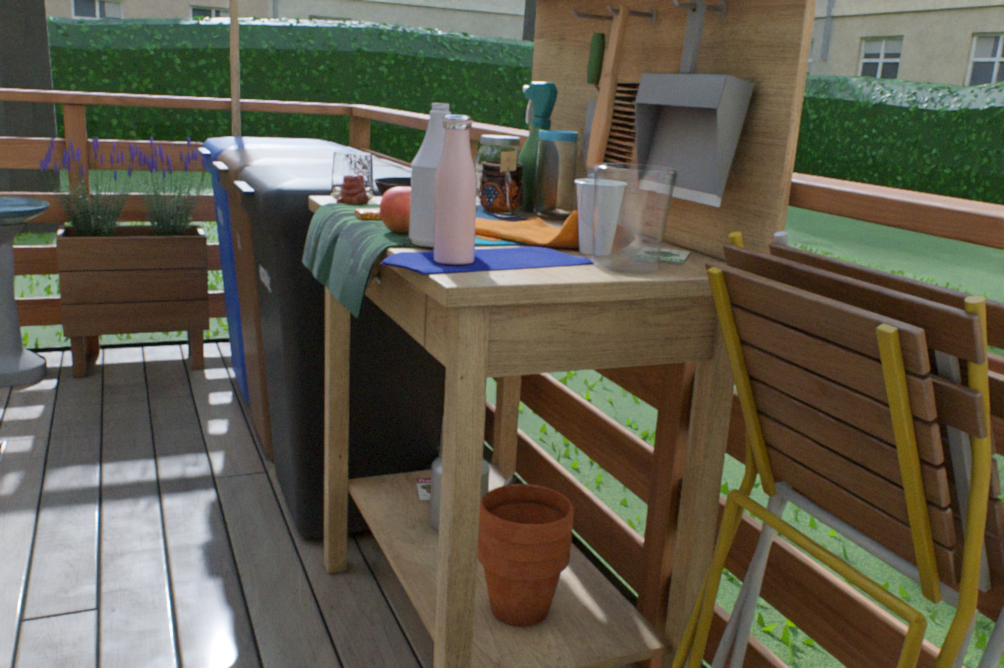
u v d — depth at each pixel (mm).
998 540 1022
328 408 1971
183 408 3035
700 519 1432
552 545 1471
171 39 10110
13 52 5648
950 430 989
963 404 920
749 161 1347
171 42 10102
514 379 2129
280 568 2087
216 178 2810
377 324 2080
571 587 1663
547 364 1256
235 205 2568
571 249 1443
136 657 1744
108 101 3319
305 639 1829
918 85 11087
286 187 1910
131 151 3188
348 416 1991
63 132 9887
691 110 1440
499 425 2159
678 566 1477
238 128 3490
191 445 2740
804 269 1079
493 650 1463
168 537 2196
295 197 1905
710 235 1445
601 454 1946
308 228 1936
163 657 1749
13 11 5591
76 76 9780
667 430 1659
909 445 949
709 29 1420
